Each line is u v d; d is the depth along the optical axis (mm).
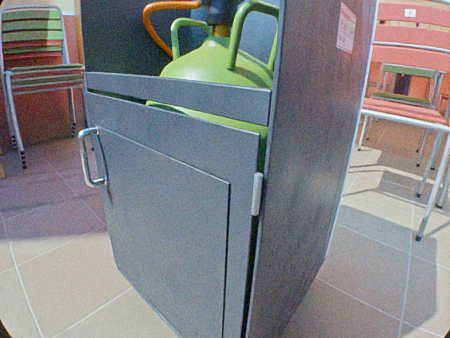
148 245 404
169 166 300
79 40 1708
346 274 718
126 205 424
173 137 283
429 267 728
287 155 237
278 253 296
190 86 250
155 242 383
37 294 578
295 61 199
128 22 465
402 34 740
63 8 1602
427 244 840
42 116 1699
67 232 831
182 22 453
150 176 338
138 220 405
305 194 323
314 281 694
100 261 722
